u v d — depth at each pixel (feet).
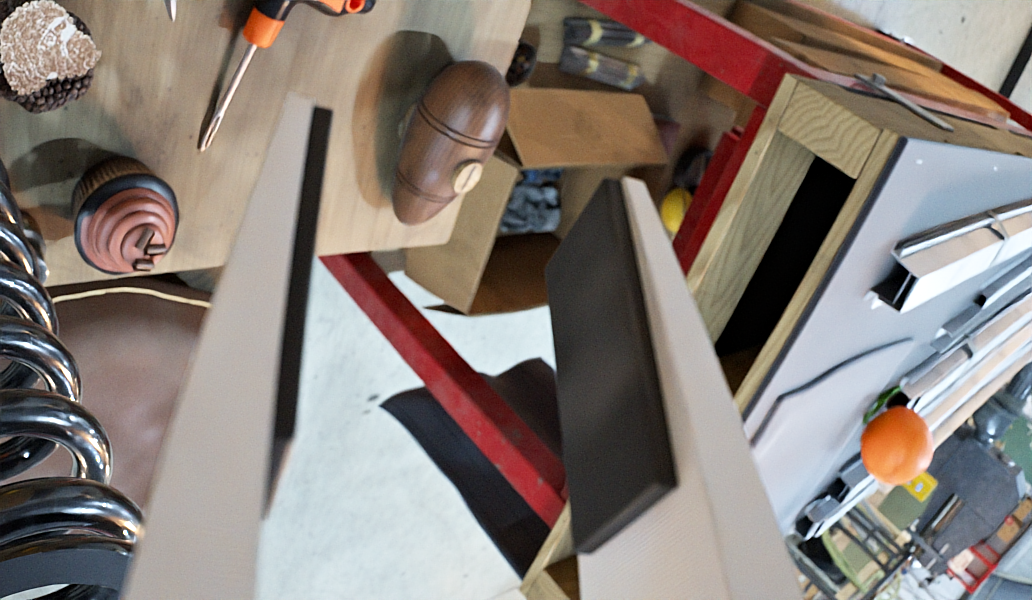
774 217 2.431
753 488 0.190
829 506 3.870
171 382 2.123
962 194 2.419
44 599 0.762
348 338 6.074
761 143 2.152
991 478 14.480
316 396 6.244
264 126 1.630
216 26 1.424
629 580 0.208
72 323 1.867
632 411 0.212
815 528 3.810
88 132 1.385
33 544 0.556
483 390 3.676
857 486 3.755
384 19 1.648
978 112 6.126
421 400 4.010
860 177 1.950
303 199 0.204
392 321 3.954
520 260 4.744
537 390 4.478
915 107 2.531
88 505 0.637
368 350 6.300
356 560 8.188
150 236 1.379
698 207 3.742
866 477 3.804
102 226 1.348
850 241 1.984
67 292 1.878
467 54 1.845
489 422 3.516
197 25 1.398
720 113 5.559
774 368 2.199
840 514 3.976
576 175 4.883
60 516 0.611
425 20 1.713
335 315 5.838
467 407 3.611
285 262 0.183
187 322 2.109
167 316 2.061
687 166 5.487
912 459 3.085
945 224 2.480
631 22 2.690
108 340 1.927
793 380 2.347
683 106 5.239
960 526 15.044
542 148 3.739
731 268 2.452
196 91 1.481
